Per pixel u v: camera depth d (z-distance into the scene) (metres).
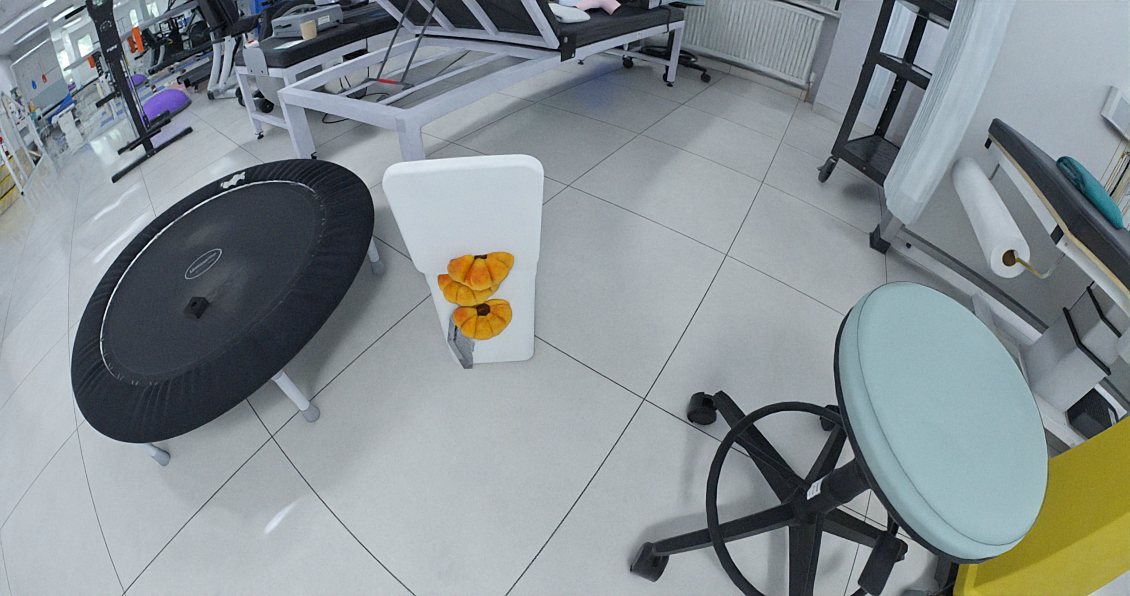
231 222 0.901
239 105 2.231
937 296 0.393
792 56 2.341
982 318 0.892
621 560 0.631
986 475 0.222
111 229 1.231
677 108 2.062
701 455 0.775
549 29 1.056
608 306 1.045
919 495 0.233
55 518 0.400
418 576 0.586
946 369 0.308
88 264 1.056
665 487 0.729
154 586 0.426
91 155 2.053
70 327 0.819
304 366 0.863
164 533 0.515
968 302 1.144
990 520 0.196
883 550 0.262
